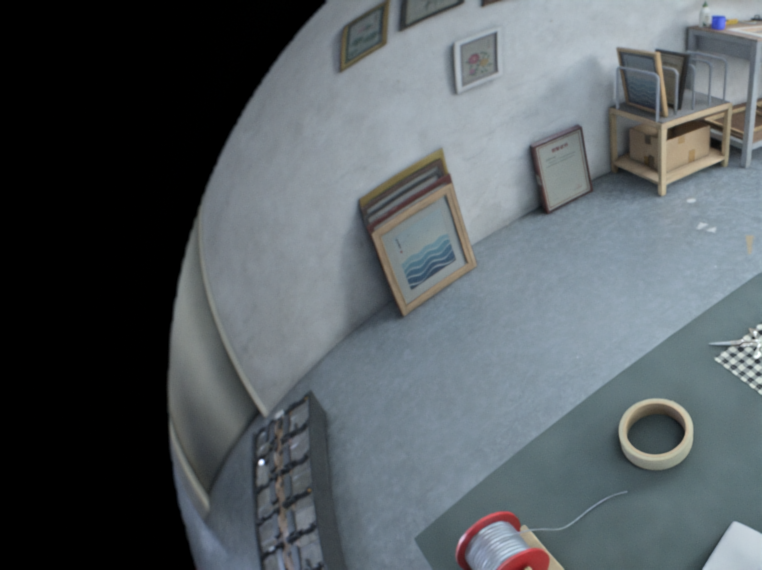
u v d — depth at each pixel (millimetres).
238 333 1195
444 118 1683
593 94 2254
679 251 2266
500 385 1765
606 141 2551
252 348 1328
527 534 553
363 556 1290
